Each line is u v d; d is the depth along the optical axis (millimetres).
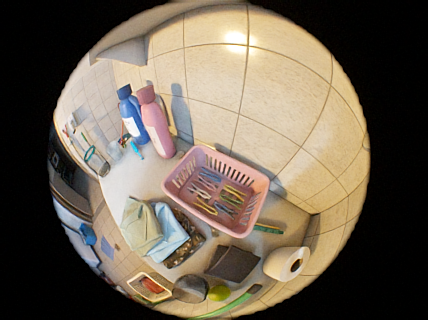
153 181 323
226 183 320
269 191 302
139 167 354
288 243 186
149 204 257
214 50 128
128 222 215
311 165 160
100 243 504
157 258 167
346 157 69
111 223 799
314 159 147
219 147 332
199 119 300
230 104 208
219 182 322
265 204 278
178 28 93
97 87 373
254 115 192
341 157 83
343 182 87
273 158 228
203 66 170
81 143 459
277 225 233
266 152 232
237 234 163
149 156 385
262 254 183
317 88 69
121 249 611
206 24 74
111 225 781
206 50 134
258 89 149
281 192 280
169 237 208
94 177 719
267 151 228
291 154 187
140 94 193
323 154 124
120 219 229
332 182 123
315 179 165
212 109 247
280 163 222
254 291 70
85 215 571
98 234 593
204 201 291
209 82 195
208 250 206
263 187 236
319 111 91
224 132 277
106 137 748
